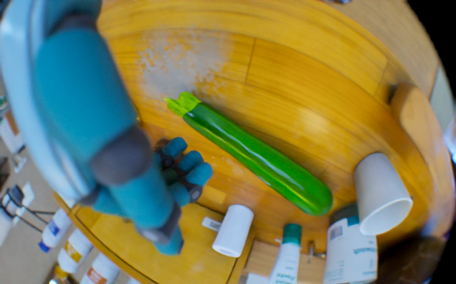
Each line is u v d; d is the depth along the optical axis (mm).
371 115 68
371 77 51
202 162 87
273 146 127
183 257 211
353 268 71
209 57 106
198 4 75
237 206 229
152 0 78
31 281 139
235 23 79
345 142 96
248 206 224
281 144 133
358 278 58
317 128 105
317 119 100
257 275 278
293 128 117
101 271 178
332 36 52
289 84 95
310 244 211
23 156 494
